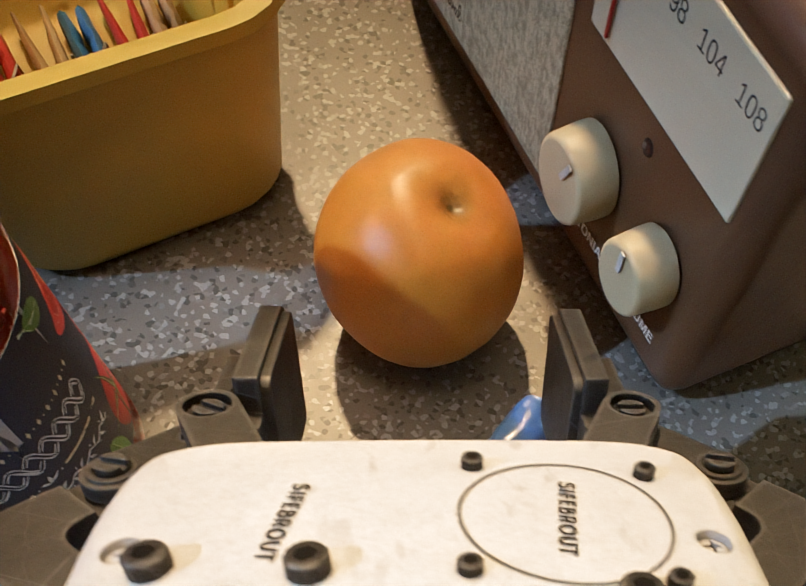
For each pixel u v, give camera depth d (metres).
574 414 0.159
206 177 0.261
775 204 0.185
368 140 0.304
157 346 0.269
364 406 0.268
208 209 0.275
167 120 0.232
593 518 0.105
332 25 0.320
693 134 0.195
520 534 0.100
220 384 0.160
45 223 0.244
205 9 0.291
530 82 0.261
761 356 0.276
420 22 0.325
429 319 0.229
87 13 0.306
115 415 0.212
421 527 0.100
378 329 0.235
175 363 0.267
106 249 0.268
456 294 0.225
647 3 0.191
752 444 0.277
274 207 0.290
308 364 0.272
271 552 0.096
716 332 0.236
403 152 0.221
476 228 0.223
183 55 0.211
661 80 0.198
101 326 0.269
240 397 0.149
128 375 0.264
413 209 0.215
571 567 0.096
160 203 0.261
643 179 0.225
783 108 0.166
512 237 0.234
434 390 0.273
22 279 0.166
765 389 0.284
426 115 0.310
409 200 0.215
